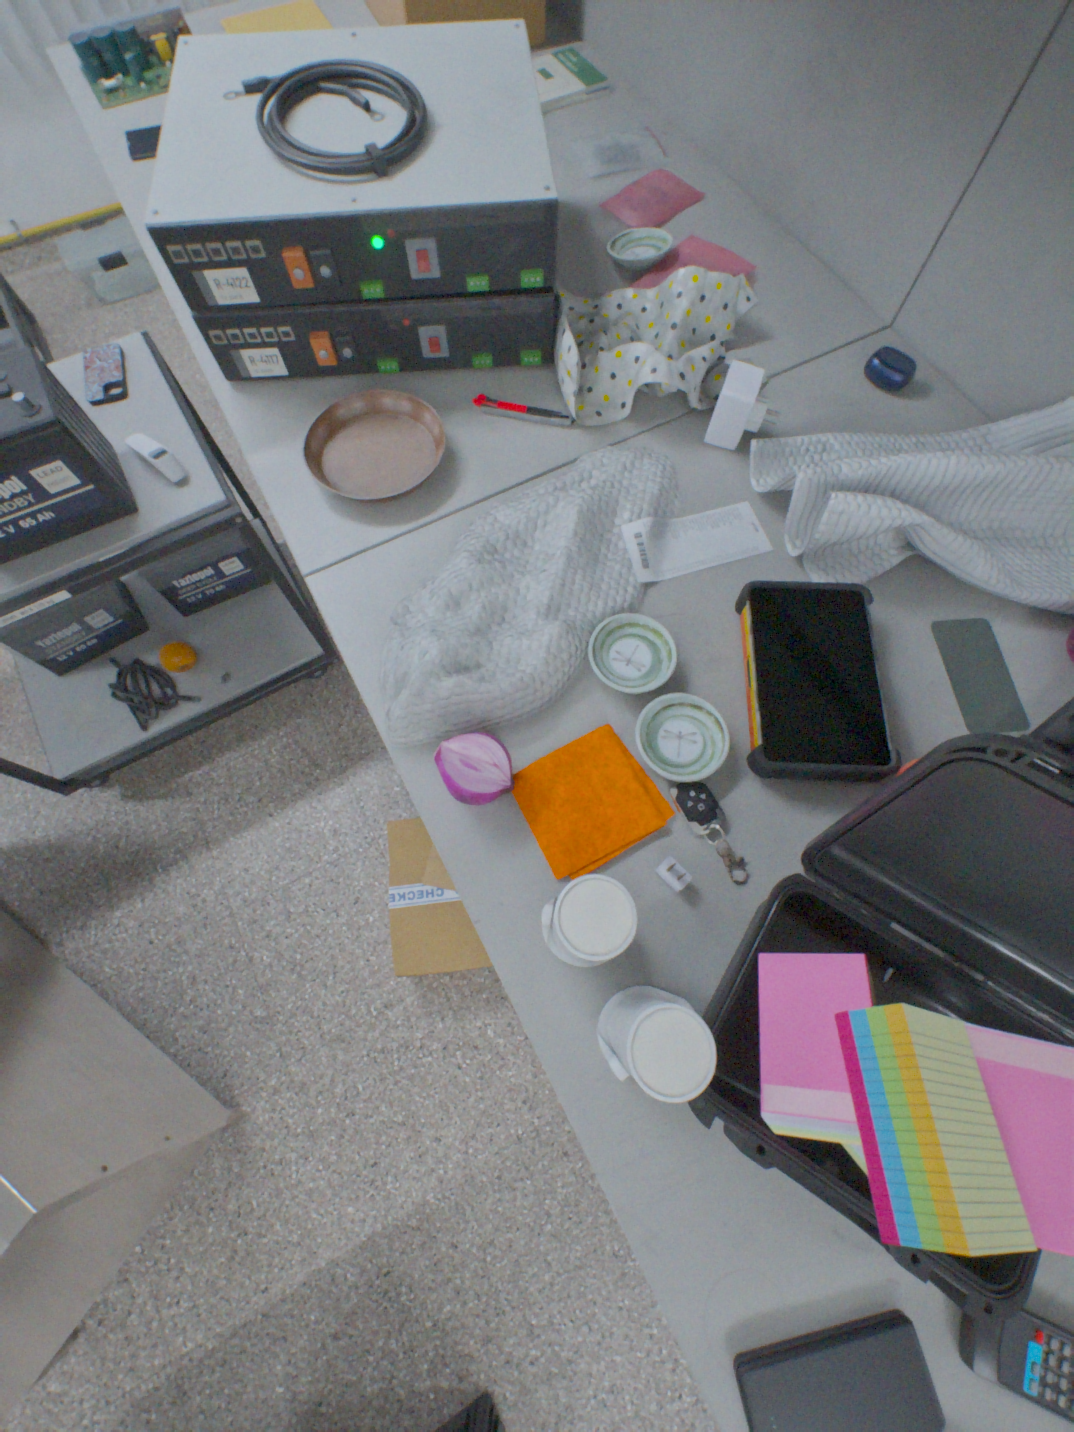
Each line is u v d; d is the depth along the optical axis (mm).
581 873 569
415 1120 1359
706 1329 456
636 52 1010
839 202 826
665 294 793
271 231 636
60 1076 996
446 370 806
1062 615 678
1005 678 650
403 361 782
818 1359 437
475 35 751
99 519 1053
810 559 693
